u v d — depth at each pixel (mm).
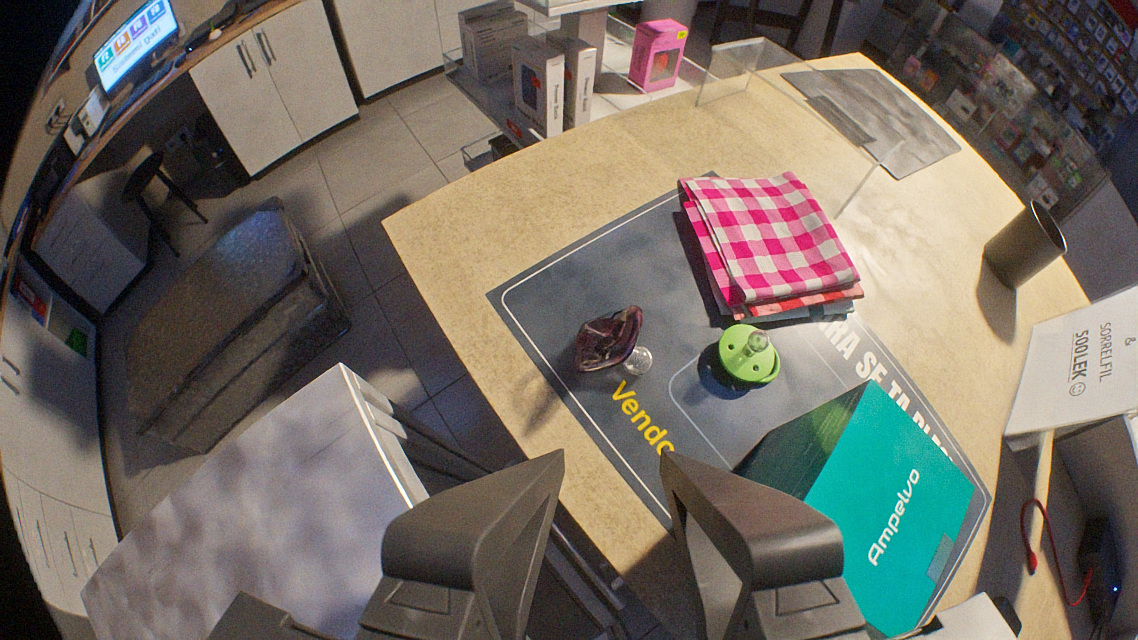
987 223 419
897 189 403
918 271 348
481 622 62
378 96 1691
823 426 178
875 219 370
